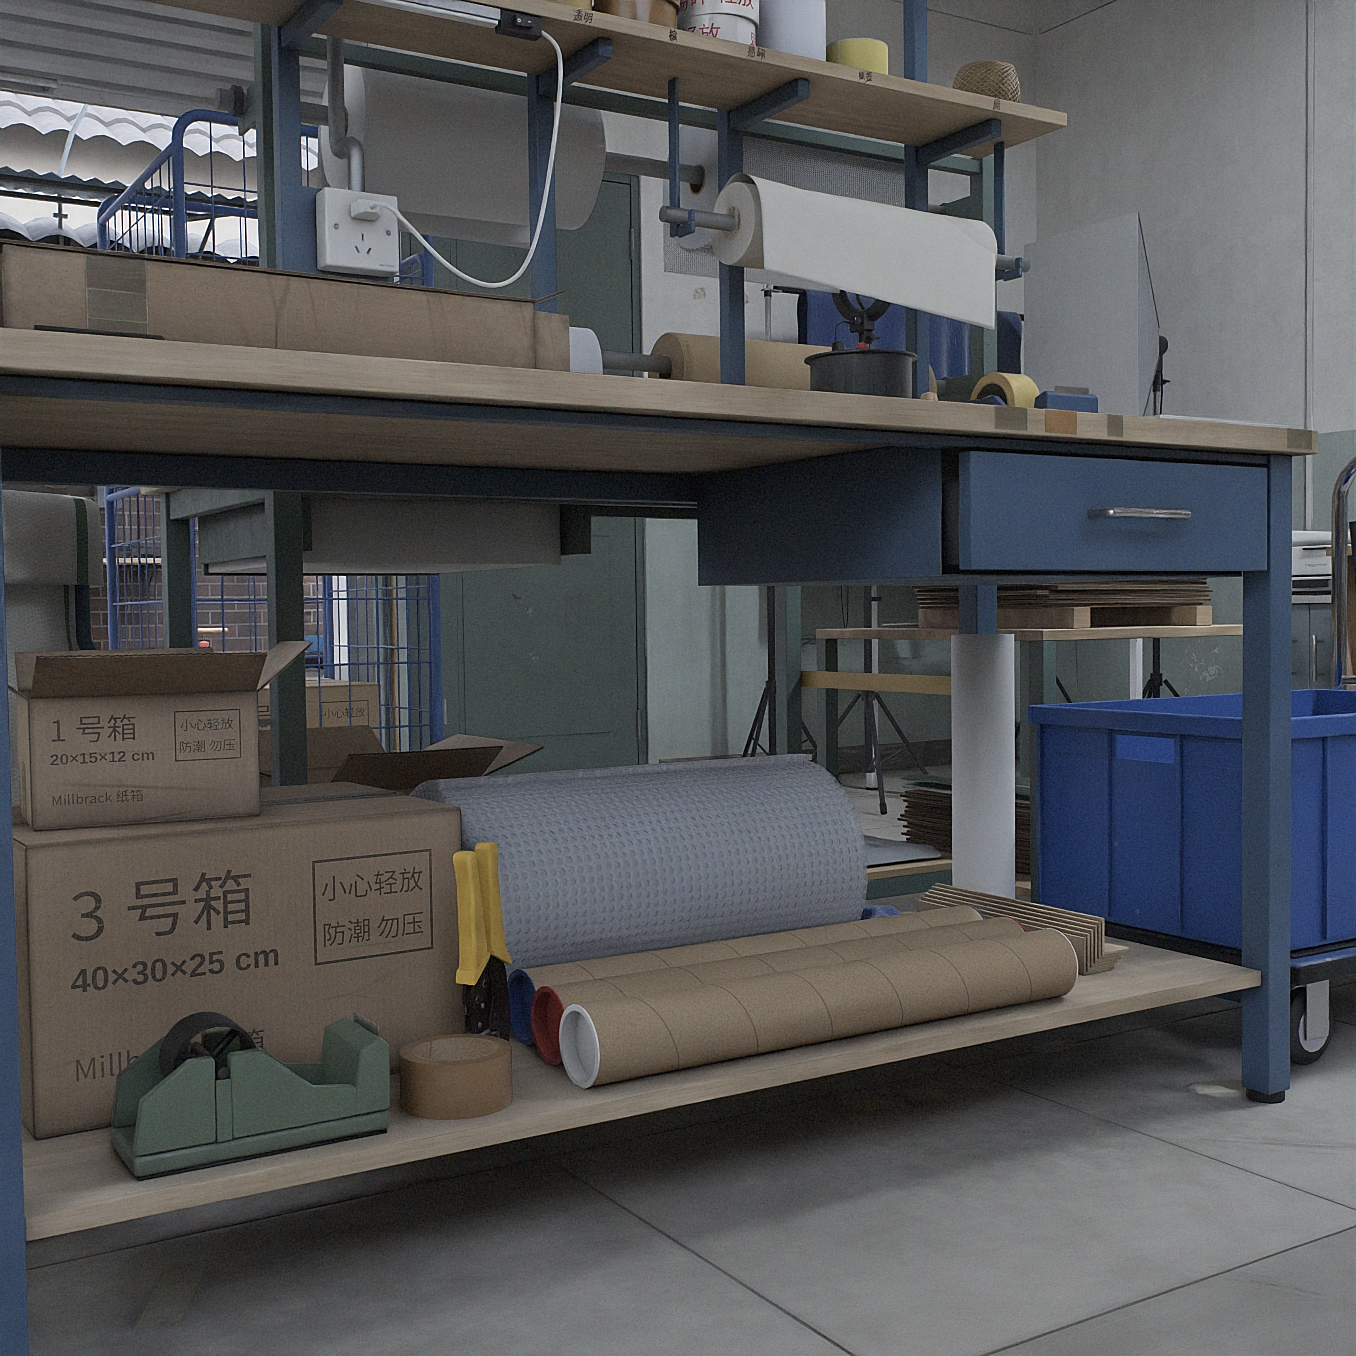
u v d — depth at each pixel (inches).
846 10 220.35
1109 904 85.20
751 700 215.34
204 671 54.98
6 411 51.62
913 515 64.65
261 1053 49.31
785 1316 51.82
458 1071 52.93
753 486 74.52
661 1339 50.30
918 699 231.02
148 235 274.95
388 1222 60.30
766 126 86.86
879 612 226.68
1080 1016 66.85
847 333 206.74
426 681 190.65
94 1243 58.63
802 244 75.26
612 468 74.79
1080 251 201.61
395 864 58.05
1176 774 80.80
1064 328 204.43
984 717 83.84
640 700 206.60
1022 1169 65.06
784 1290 53.77
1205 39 212.46
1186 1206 60.82
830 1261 56.12
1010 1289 53.62
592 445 64.43
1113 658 230.19
